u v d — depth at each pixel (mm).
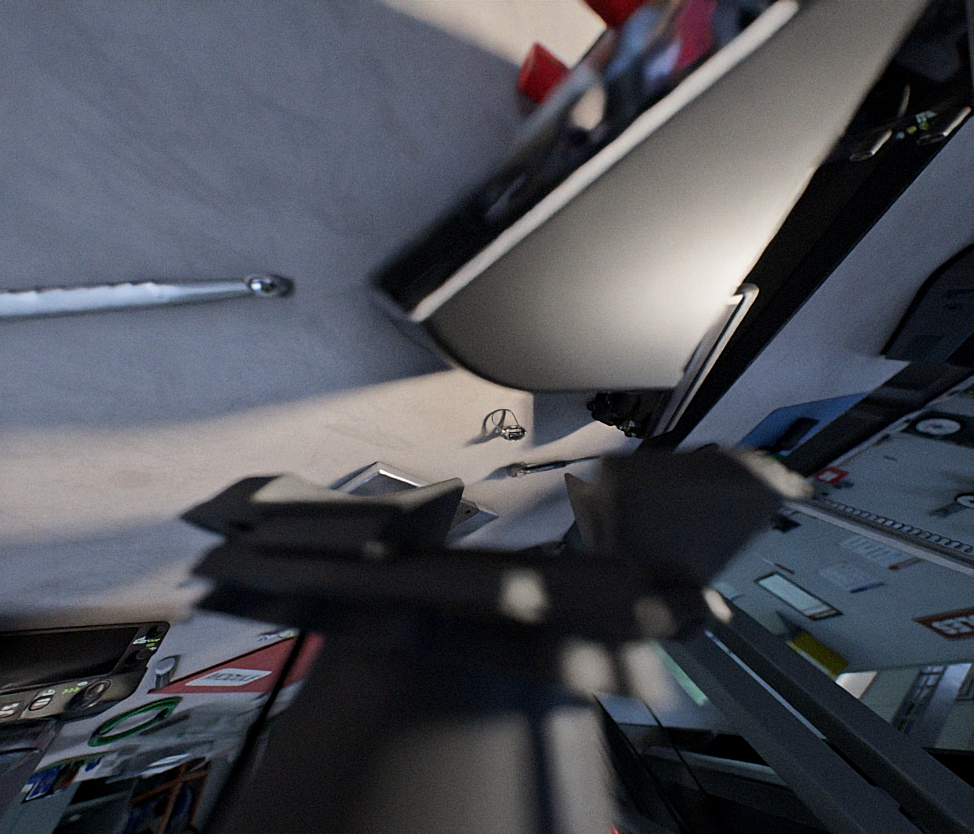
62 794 1582
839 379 467
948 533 1648
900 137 128
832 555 2121
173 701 329
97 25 61
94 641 185
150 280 86
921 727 1717
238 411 129
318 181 89
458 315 51
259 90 74
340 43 74
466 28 79
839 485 1972
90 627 189
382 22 74
